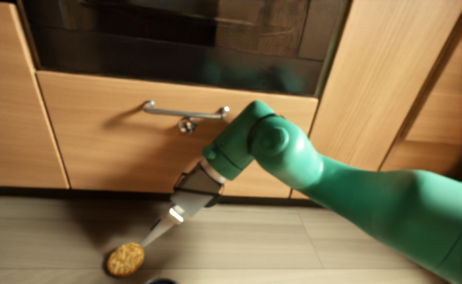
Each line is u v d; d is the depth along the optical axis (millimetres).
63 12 315
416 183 178
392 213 181
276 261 430
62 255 391
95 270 373
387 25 340
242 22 378
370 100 400
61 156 417
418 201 168
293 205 587
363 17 332
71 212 481
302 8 369
